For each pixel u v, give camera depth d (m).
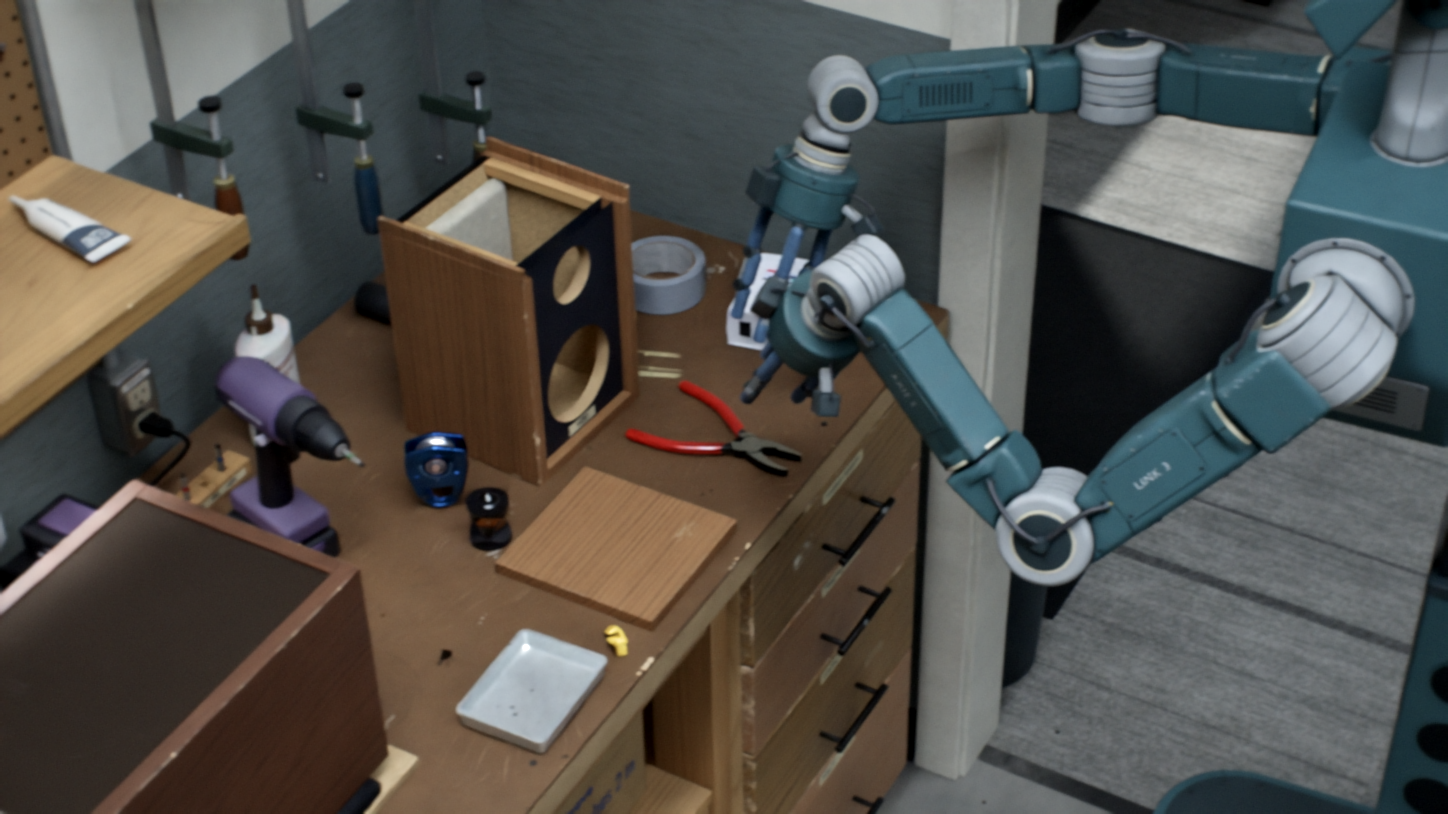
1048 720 3.537
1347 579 3.776
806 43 2.825
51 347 2.128
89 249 2.221
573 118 3.095
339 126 2.653
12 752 1.954
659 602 2.472
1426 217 2.124
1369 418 2.289
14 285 2.206
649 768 2.835
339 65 2.827
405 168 3.022
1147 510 2.208
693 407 2.759
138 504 2.203
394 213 3.032
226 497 2.640
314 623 2.085
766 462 2.655
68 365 2.118
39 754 1.951
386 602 2.500
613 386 2.737
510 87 3.122
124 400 2.584
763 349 2.538
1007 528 2.259
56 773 1.934
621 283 2.660
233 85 2.659
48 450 2.569
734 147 2.979
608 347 2.696
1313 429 4.080
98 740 1.963
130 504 2.206
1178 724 3.528
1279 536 3.860
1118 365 4.223
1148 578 3.784
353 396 2.783
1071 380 4.189
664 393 2.781
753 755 2.800
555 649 2.426
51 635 2.064
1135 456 2.194
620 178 3.114
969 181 2.799
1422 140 2.179
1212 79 2.491
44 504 2.591
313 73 2.639
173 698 2.001
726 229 3.067
